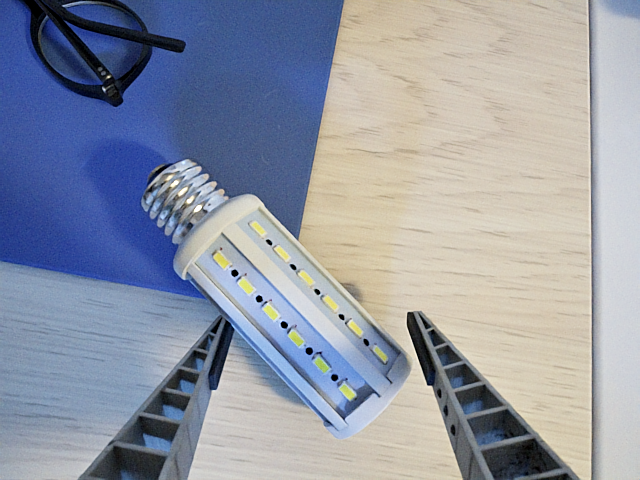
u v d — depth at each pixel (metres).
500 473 0.100
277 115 0.190
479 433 0.108
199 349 0.135
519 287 0.181
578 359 0.175
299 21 0.204
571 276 0.184
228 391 0.161
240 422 0.159
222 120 0.187
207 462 0.154
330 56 0.201
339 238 0.180
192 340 0.165
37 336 0.161
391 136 0.195
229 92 0.191
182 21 0.199
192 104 0.188
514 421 0.105
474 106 0.203
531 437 0.098
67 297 0.165
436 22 0.214
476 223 0.187
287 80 0.195
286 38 0.201
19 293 0.164
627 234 0.247
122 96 0.179
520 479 0.088
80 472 0.150
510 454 0.098
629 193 0.254
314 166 0.188
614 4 0.292
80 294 0.166
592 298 0.238
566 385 0.172
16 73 0.186
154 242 0.171
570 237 0.189
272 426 0.159
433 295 0.177
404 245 0.182
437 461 0.160
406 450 0.160
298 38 0.202
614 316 0.233
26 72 0.186
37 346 0.160
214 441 0.156
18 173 0.174
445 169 0.193
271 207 0.179
